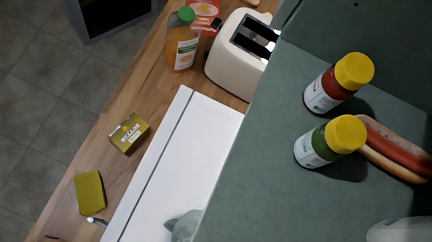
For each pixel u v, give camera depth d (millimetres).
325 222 416
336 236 414
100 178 877
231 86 971
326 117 456
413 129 479
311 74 470
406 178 426
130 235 607
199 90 1003
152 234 615
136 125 896
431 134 483
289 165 426
